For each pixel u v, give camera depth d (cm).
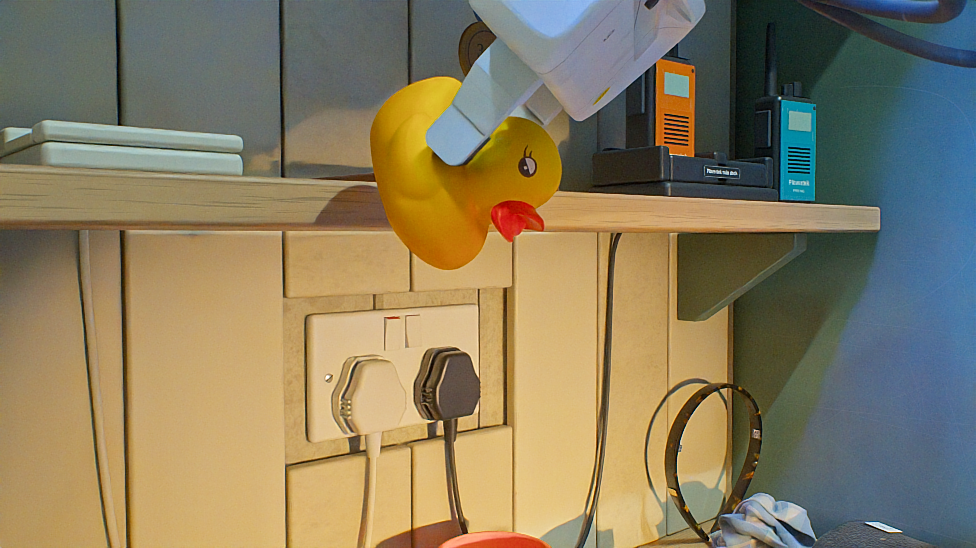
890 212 74.1
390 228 40.8
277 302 53.0
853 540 65.2
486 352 66.6
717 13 82.5
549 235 68.5
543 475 68.8
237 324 51.4
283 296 54.0
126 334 47.4
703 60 81.3
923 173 71.9
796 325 81.1
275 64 52.5
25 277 43.8
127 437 47.7
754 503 72.3
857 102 76.0
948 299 70.6
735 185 66.5
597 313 72.9
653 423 77.9
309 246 54.4
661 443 78.8
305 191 37.4
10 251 43.3
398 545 59.6
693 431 82.0
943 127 70.5
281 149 53.5
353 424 55.6
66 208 31.1
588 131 71.1
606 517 74.0
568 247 69.9
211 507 50.6
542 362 68.4
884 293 74.7
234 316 51.2
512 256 66.4
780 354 82.5
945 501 71.2
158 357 48.3
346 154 56.0
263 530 52.9
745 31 84.4
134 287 47.4
